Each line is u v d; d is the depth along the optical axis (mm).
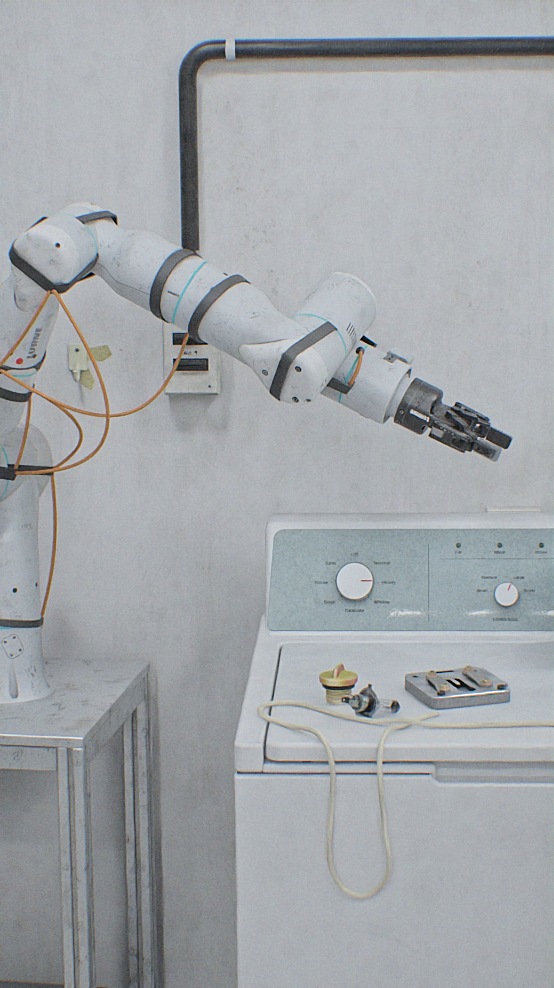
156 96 3837
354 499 3949
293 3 3799
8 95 3847
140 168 3860
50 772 4064
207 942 4111
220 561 3980
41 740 3532
